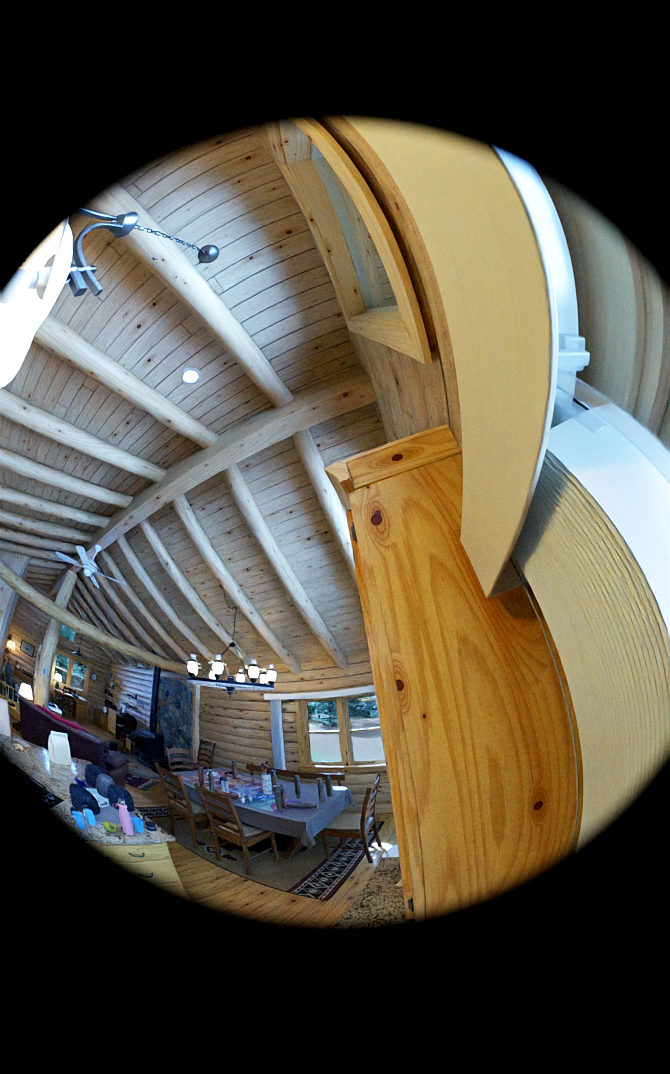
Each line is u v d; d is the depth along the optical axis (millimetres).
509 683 225
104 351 839
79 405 1052
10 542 1579
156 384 1336
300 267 900
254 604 3145
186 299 760
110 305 585
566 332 71
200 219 389
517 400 91
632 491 58
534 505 135
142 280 575
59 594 2438
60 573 3456
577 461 86
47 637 1826
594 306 50
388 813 1596
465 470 206
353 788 2032
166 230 354
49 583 3683
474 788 147
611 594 67
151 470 2056
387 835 1064
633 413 75
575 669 96
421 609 345
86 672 4129
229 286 890
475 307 79
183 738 3027
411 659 304
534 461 97
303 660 3610
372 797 1247
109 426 1426
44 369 564
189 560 2939
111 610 3745
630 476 60
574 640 101
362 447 2214
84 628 2074
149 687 4196
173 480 1933
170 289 667
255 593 3055
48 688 1341
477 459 170
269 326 1274
